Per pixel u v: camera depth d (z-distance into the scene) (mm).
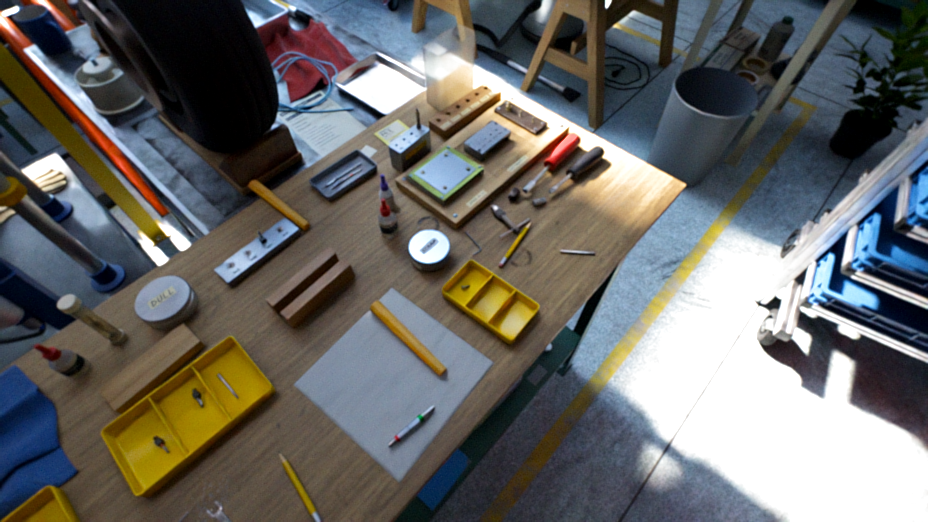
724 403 1511
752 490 1369
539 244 786
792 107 2315
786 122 2254
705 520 1328
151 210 1986
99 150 2185
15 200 970
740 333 1645
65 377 666
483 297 728
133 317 718
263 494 579
